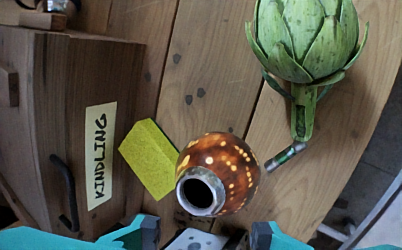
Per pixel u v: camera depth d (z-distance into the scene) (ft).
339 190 0.696
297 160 0.748
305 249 0.304
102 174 0.984
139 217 0.400
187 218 1.065
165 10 0.841
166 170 0.907
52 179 0.658
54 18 0.645
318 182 0.728
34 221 0.817
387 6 0.488
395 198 0.934
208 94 0.848
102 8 1.002
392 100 2.466
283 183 0.792
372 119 0.596
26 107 0.542
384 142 2.639
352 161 0.655
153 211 1.174
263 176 0.824
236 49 0.754
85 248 0.243
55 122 0.604
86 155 0.850
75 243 0.250
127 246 0.336
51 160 0.616
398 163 2.582
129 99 0.974
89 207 0.970
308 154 0.724
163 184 0.936
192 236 0.925
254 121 0.790
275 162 0.749
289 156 0.719
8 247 0.204
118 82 0.870
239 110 0.806
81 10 1.083
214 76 0.819
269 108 0.753
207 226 1.018
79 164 0.831
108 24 1.019
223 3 0.729
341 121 0.647
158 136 0.939
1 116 0.723
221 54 0.784
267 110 0.758
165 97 0.945
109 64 0.788
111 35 1.012
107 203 1.099
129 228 0.355
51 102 0.567
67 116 0.701
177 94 0.913
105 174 1.005
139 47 0.899
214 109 0.852
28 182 0.703
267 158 0.800
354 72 0.592
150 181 0.972
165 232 1.177
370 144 2.749
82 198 0.908
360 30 0.550
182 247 0.853
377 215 1.028
